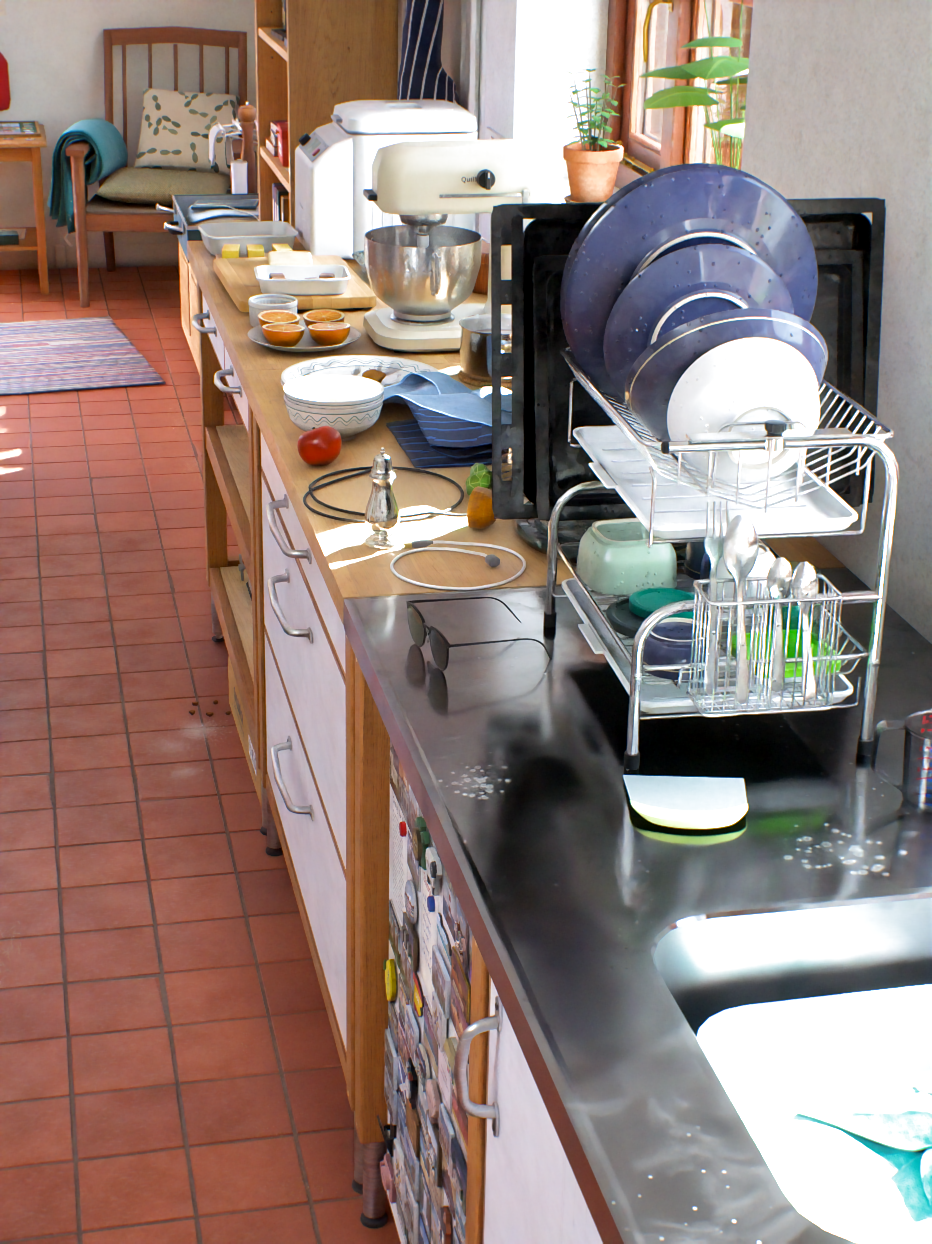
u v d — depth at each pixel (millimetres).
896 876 1837
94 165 7524
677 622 2080
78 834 3764
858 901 1798
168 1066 3084
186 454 5947
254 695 3691
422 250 3468
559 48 4121
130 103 8049
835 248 2374
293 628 2911
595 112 3867
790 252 2152
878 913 1804
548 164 3503
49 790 3932
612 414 2066
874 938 1811
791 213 2139
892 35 2361
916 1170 1626
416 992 2340
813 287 2184
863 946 1812
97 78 7988
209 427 4412
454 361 3489
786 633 1927
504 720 2132
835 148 2543
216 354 4073
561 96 4158
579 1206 1553
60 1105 2989
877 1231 1581
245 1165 2865
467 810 1940
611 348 2137
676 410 1990
